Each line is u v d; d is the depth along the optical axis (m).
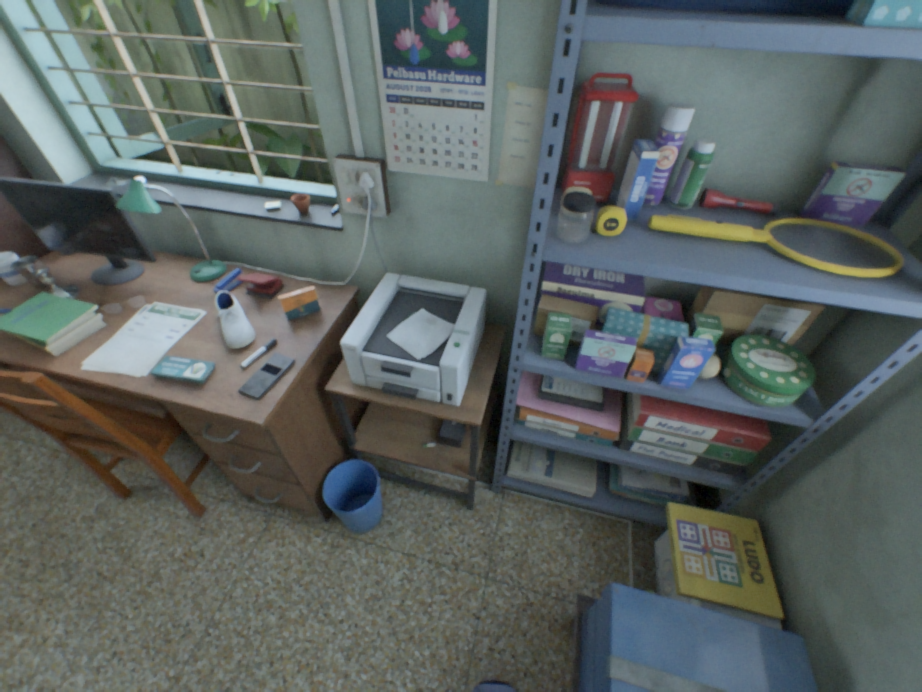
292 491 1.466
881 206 0.934
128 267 1.547
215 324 1.348
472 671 1.314
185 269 1.563
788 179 0.960
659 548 1.534
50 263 1.585
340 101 1.104
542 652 1.350
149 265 1.580
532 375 1.443
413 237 1.352
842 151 0.897
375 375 1.231
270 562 1.536
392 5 0.918
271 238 1.521
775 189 0.982
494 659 1.336
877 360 1.019
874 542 0.932
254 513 1.664
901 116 0.832
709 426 1.159
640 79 0.901
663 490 1.536
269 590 1.471
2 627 1.389
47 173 1.589
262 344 1.284
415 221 1.307
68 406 1.087
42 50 1.421
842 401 0.933
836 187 0.894
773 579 1.237
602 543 1.591
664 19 0.566
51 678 1.296
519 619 1.414
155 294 1.456
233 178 1.579
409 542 1.589
